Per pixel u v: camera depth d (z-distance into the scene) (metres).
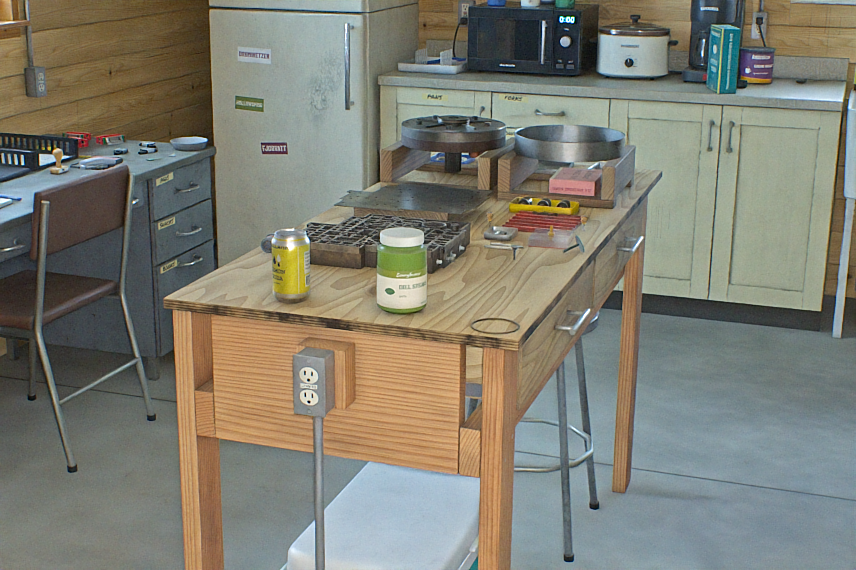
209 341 2.383
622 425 3.549
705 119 4.860
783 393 4.363
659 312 5.192
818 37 5.216
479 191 2.977
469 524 2.594
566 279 2.425
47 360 3.630
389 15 5.351
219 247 5.555
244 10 5.230
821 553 3.281
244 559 3.216
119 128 5.213
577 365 3.360
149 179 4.187
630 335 3.473
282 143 5.326
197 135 5.841
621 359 3.499
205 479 2.425
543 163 3.500
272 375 2.284
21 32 4.547
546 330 2.395
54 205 3.555
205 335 2.365
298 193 5.364
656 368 4.585
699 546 3.310
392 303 2.194
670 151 4.943
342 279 2.407
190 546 2.443
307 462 3.779
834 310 5.274
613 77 5.235
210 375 2.401
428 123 3.218
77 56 4.885
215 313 2.253
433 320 2.176
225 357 2.305
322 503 2.243
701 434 4.015
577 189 3.081
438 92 5.172
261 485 3.626
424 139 3.122
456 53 5.703
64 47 4.800
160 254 4.282
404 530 2.562
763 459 3.838
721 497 3.587
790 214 4.860
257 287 2.351
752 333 4.976
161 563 3.192
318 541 2.261
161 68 5.476
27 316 3.625
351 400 2.221
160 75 5.474
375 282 2.391
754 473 3.742
